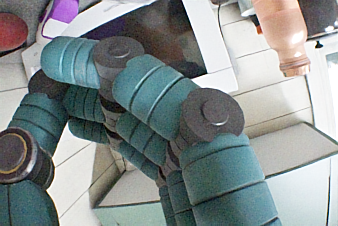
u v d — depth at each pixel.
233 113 0.085
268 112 0.779
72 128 0.152
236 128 0.080
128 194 0.683
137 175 0.830
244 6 0.431
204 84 0.362
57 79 0.100
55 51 0.091
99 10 0.366
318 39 0.354
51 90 0.115
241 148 0.075
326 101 0.720
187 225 0.093
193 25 0.344
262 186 0.068
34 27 0.361
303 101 0.741
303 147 0.574
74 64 0.093
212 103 0.085
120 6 0.358
